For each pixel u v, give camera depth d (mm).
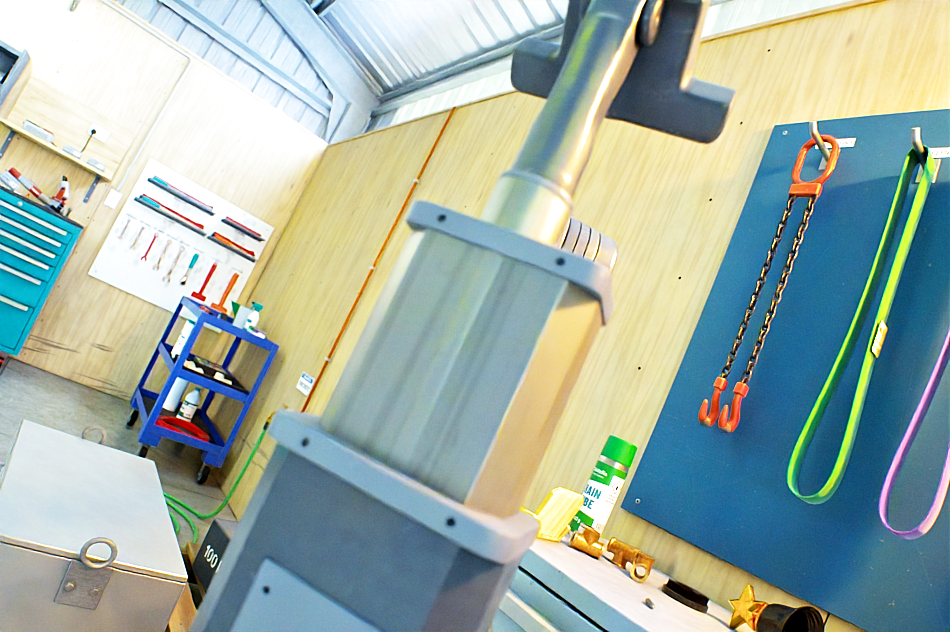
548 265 334
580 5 423
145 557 1159
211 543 1840
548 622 735
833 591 943
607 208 1820
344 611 299
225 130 4143
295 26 4443
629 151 1857
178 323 4171
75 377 3832
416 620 292
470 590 301
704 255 1469
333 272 3324
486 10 3405
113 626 1095
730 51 1702
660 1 375
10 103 3369
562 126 359
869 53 1337
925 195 1064
